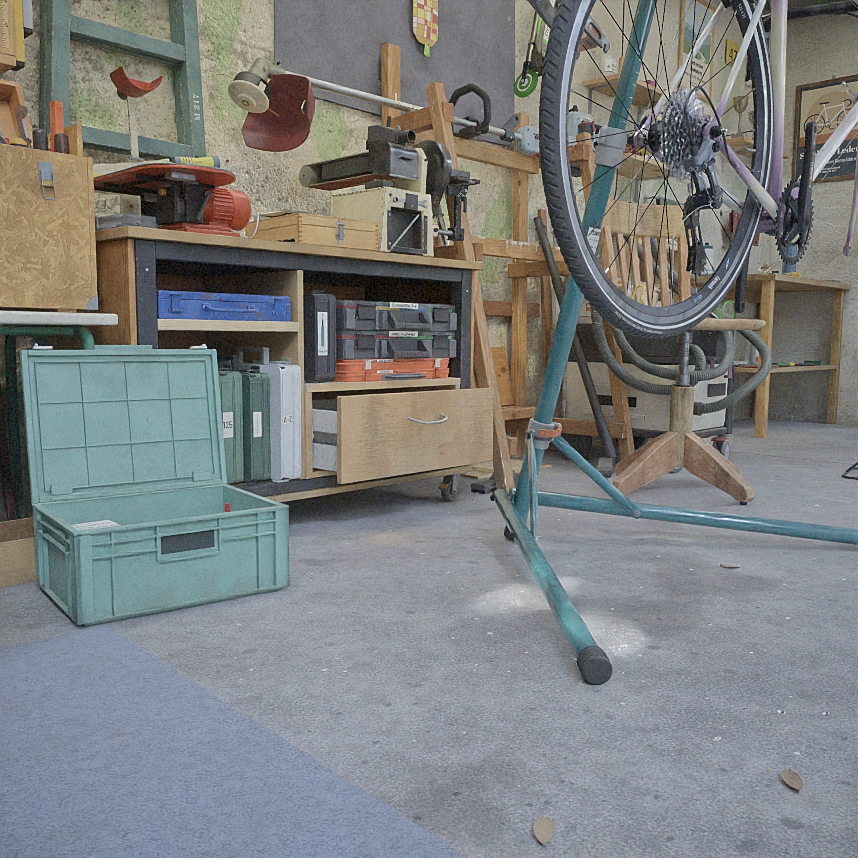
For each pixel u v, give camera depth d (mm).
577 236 1290
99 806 892
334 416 2109
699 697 1184
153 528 1497
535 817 885
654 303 2881
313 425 2170
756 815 892
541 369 3772
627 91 1793
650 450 2696
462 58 3229
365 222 2288
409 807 902
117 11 2280
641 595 1651
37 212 1635
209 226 2027
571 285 1908
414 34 3022
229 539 1575
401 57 3011
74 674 1236
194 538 1544
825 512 2459
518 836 851
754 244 5066
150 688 1190
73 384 1706
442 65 3158
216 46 2499
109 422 1742
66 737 1043
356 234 2271
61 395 1691
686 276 2921
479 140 3355
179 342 2342
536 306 3630
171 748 1018
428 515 2374
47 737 1043
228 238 1907
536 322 3721
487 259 3450
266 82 2333
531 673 1264
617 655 1338
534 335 3717
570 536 2137
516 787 944
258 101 2340
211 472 1867
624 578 1767
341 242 2240
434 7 3066
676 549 2014
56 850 815
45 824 858
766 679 1249
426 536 2124
